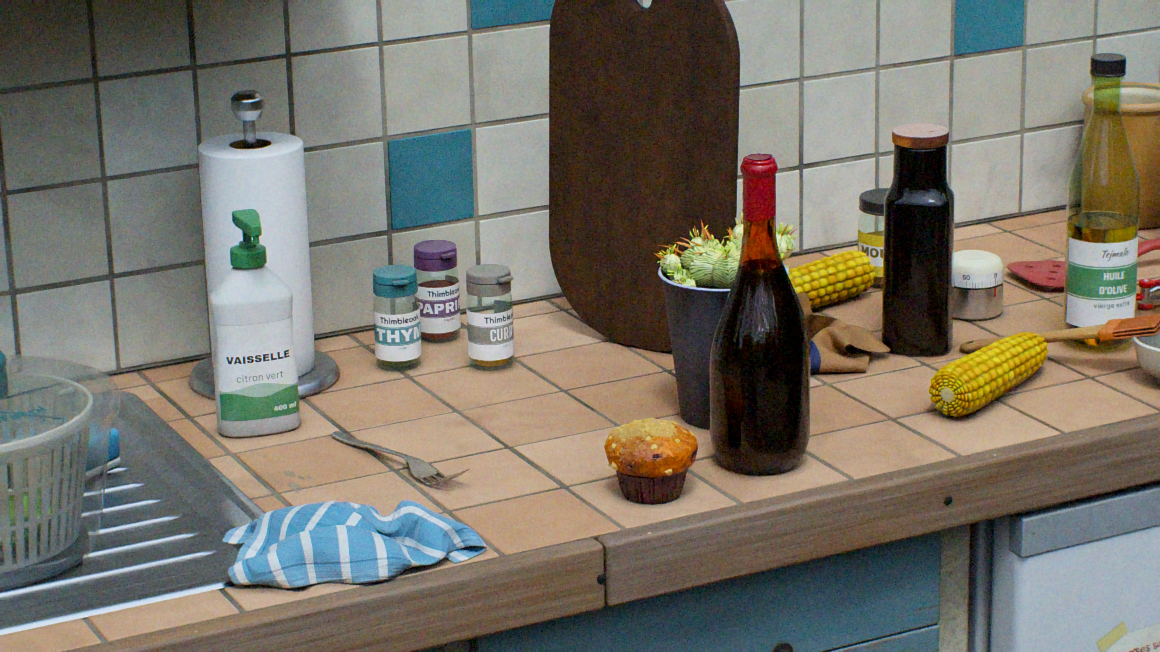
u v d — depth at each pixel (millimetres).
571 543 2277
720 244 2529
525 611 2255
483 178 2847
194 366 2733
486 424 2555
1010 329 2786
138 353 2723
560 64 2714
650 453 2328
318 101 2739
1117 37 3176
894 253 2687
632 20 2650
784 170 3016
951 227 2685
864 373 2668
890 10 3022
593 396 2622
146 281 2706
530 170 2870
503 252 2881
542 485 2405
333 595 2186
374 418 2578
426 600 2209
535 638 2314
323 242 2784
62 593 2213
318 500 2383
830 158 3038
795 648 2444
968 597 2550
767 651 2431
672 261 2513
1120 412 2547
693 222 2673
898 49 3041
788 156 3012
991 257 2813
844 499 2375
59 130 2624
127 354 2718
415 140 2799
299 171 2610
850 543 2391
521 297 2906
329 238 2785
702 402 2519
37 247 2645
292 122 2733
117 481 2448
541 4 2824
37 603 2195
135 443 2530
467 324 2698
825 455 2459
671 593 2366
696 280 2494
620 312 2754
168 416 2596
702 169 2650
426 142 2805
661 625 2370
